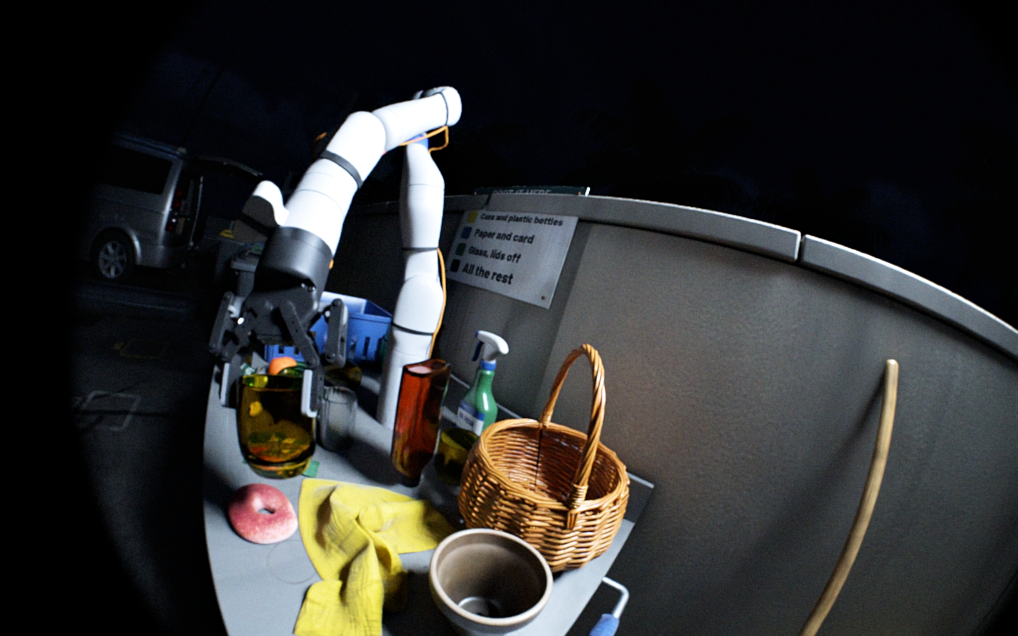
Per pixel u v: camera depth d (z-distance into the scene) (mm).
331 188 200
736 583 373
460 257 767
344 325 206
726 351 450
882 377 313
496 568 234
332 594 139
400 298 470
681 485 456
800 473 364
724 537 404
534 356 622
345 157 211
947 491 195
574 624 503
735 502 408
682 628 394
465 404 558
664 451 479
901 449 274
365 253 1148
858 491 304
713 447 441
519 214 682
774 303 419
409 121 321
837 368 357
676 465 466
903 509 245
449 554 208
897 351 301
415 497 349
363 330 685
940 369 248
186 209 1477
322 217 190
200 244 2722
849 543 220
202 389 850
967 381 208
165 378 614
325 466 306
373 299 1032
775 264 421
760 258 434
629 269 544
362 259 1158
